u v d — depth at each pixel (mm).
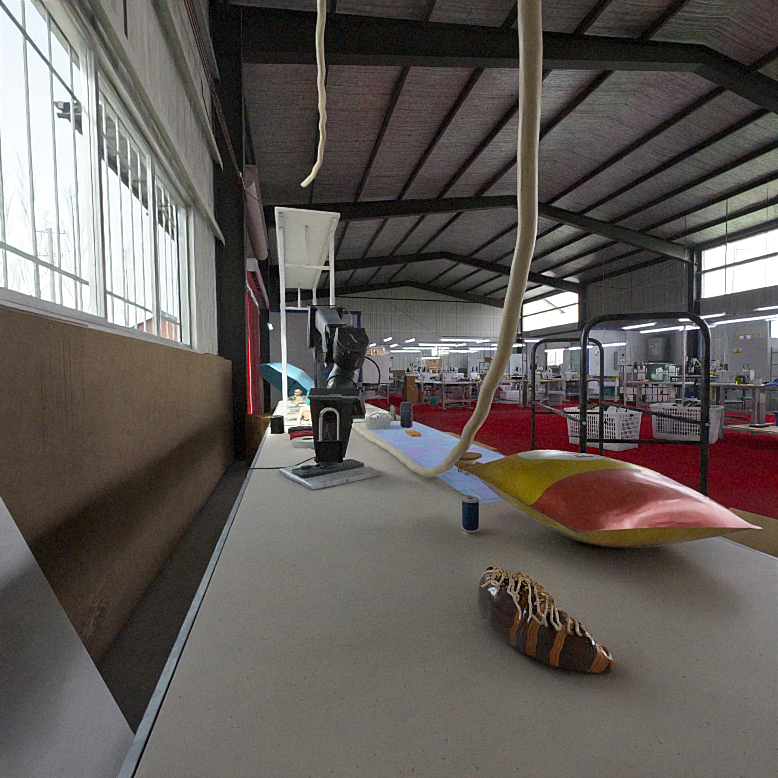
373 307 21173
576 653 336
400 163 8654
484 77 6276
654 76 6983
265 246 8192
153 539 1878
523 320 23501
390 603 446
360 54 4723
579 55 5646
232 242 4485
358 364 731
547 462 609
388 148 7949
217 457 3530
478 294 22834
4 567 735
